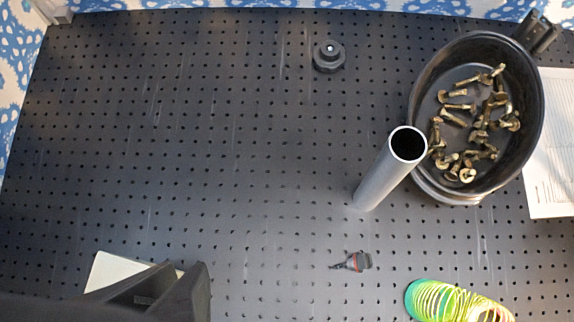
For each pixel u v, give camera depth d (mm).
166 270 135
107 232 608
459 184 618
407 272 584
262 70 697
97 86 693
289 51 709
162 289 130
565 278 574
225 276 586
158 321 78
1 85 622
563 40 719
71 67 708
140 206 621
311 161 642
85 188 632
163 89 688
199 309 121
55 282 582
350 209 616
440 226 606
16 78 662
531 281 574
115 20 741
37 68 711
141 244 602
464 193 546
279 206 619
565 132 654
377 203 566
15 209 621
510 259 587
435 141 607
